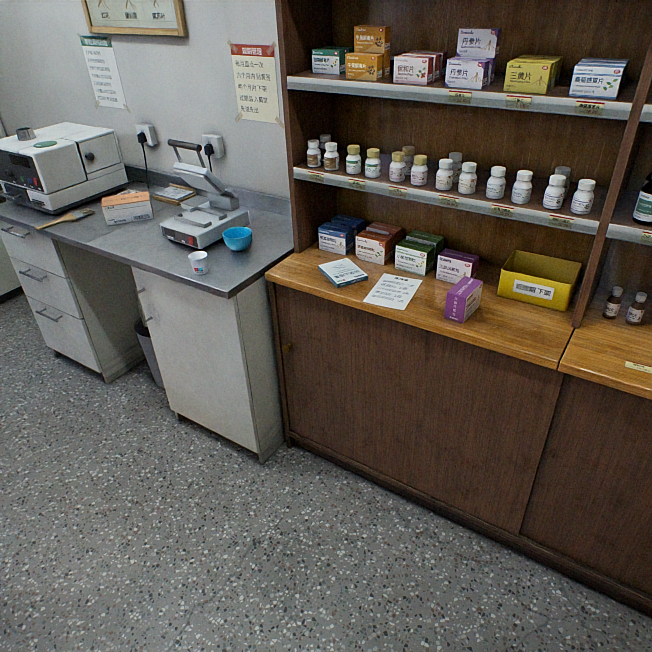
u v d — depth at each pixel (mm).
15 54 2647
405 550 1850
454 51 1501
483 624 1636
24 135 2241
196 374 2082
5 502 2081
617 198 1249
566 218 1309
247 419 2039
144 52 2167
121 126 2476
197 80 2087
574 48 1342
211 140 2159
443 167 1449
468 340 1448
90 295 2420
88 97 2503
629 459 1394
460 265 1620
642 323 1451
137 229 2104
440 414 1676
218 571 1811
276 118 1967
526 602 1687
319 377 1919
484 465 1681
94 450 2291
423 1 1481
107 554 1879
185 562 1843
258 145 2081
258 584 1768
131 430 2383
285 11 1465
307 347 1872
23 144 2203
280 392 2139
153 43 2117
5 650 1624
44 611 1719
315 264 1804
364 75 1440
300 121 1664
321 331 1790
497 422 1563
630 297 1561
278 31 1488
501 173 1376
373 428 1895
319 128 1761
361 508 1999
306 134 1710
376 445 1934
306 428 2128
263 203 2197
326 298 1670
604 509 1521
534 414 1475
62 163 2197
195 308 1856
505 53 1433
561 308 1507
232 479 2134
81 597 1753
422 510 1982
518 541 1759
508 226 1670
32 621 1693
